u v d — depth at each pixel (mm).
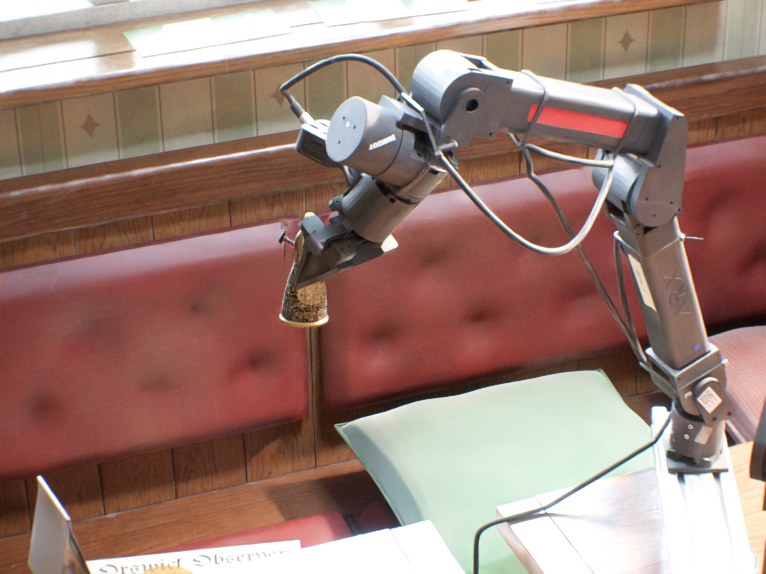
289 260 2394
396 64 2442
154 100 2337
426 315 2519
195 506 2544
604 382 2560
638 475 2036
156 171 2291
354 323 2481
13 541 2474
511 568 2215
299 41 2308
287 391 2494
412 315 2510
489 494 2278
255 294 2398
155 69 2242
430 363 2558
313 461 2616
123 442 2431
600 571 1884
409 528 1955
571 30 2517
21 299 2276
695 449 1960
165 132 2364
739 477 2029
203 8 2420
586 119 1687
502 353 2599
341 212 1678
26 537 2482
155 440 2451
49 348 2325
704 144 2594
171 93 2341
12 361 2315
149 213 2315
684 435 1957
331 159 1611
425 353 2548
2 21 2325
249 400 2479
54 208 2262
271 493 2570
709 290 2686
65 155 2327
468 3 2420
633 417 2454
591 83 2513
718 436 1960
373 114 1589
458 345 2566
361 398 2544
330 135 1622
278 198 2391
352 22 2361
